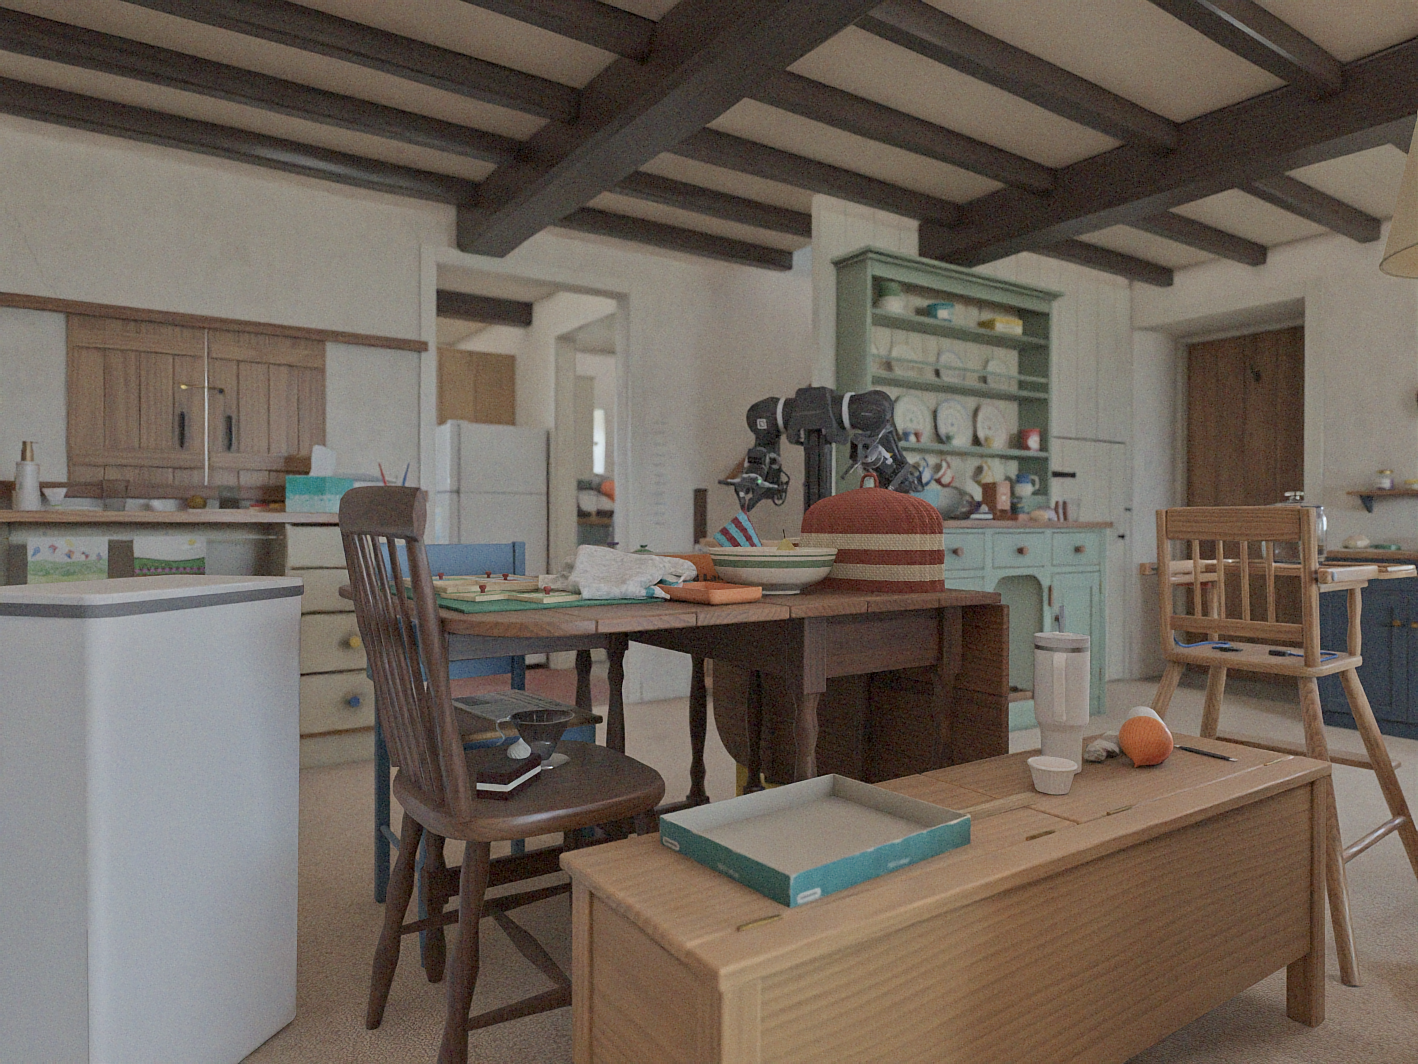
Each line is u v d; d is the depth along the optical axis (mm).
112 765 1177
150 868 1238
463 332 6403
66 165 3038
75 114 2842
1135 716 1632
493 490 5106
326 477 3090
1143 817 1252
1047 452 4254
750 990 847
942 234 3892
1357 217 3855
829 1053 912
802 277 4865
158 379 3166
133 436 3125
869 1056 943
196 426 3232
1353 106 2607
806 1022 894
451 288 5203
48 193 3011
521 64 2662
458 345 6713
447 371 5522
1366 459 4038
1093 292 4763
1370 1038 1496
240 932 1405
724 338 4576
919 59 2628
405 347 3627
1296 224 4061
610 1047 1028
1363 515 4048
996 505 3814
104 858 1169
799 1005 889
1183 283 4724
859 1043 935
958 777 1449
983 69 2510
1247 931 1402
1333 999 1619
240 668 1397
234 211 3323
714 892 995
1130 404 4965
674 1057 912
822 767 2048
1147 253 4500
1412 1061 1432
